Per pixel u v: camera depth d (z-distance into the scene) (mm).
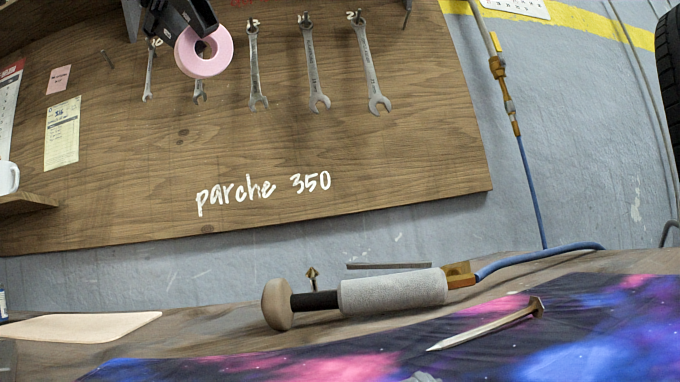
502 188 703
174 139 608
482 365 171
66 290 539
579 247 380
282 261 618
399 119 673
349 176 639
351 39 694
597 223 729
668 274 187
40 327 338
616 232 736
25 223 526
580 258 375
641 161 801
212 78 639
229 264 604
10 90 564
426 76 701
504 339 200
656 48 322
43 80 584
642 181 787
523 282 349
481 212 686
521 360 160
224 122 627
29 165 548
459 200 684
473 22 779
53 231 537
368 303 325
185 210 589
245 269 606
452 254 661
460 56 750
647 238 755
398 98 682
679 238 788
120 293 561
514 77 764
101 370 211
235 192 607
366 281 339
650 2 1032
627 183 772
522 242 687
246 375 215
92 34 621
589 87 810
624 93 841
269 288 337
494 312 266
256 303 546
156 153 599
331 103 661
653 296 163
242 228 598
